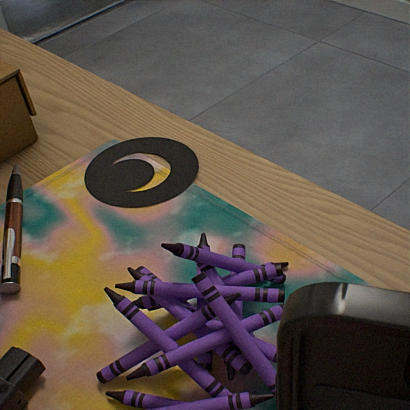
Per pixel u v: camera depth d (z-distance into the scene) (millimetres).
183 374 363
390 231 431
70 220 466
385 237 427
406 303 182
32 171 514
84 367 373
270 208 458
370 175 1610
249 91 1937
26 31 2231
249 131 1790
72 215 470
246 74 2009
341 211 449
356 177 1610
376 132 1736
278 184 476
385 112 1798
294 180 477
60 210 475
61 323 398
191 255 356
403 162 1635
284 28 2205
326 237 432
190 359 344
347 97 1868
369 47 2061
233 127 1810
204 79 2010
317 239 431
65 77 617
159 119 551
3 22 2124
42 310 407
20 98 512
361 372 216
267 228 442
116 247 442
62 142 539
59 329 395
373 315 179
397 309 180
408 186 1568
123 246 442
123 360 356
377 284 399
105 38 2268
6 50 668
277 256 422
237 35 2198
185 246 354
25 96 517
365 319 179
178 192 477
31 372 356
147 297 374
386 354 204
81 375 369
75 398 358
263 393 330
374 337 199
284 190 470
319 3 2317
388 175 1604
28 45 672
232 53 2112
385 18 2192
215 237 440
